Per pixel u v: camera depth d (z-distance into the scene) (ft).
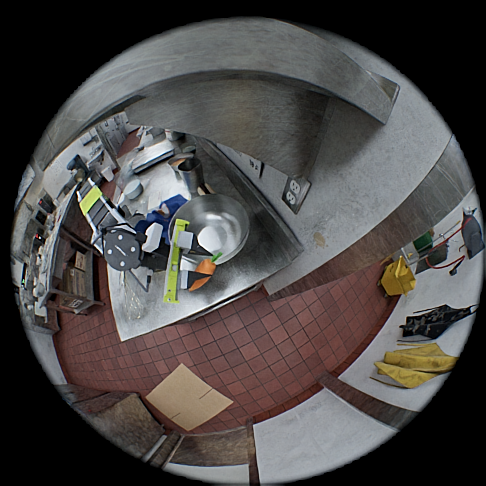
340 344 3.553
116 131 9.159
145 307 1.305
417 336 1.386
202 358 3.401
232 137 0.440
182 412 2.303
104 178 7.117
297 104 0.364
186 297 1.393
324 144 0.601
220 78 0.726
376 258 0.625
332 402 1.765
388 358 1.657
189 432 1.786
